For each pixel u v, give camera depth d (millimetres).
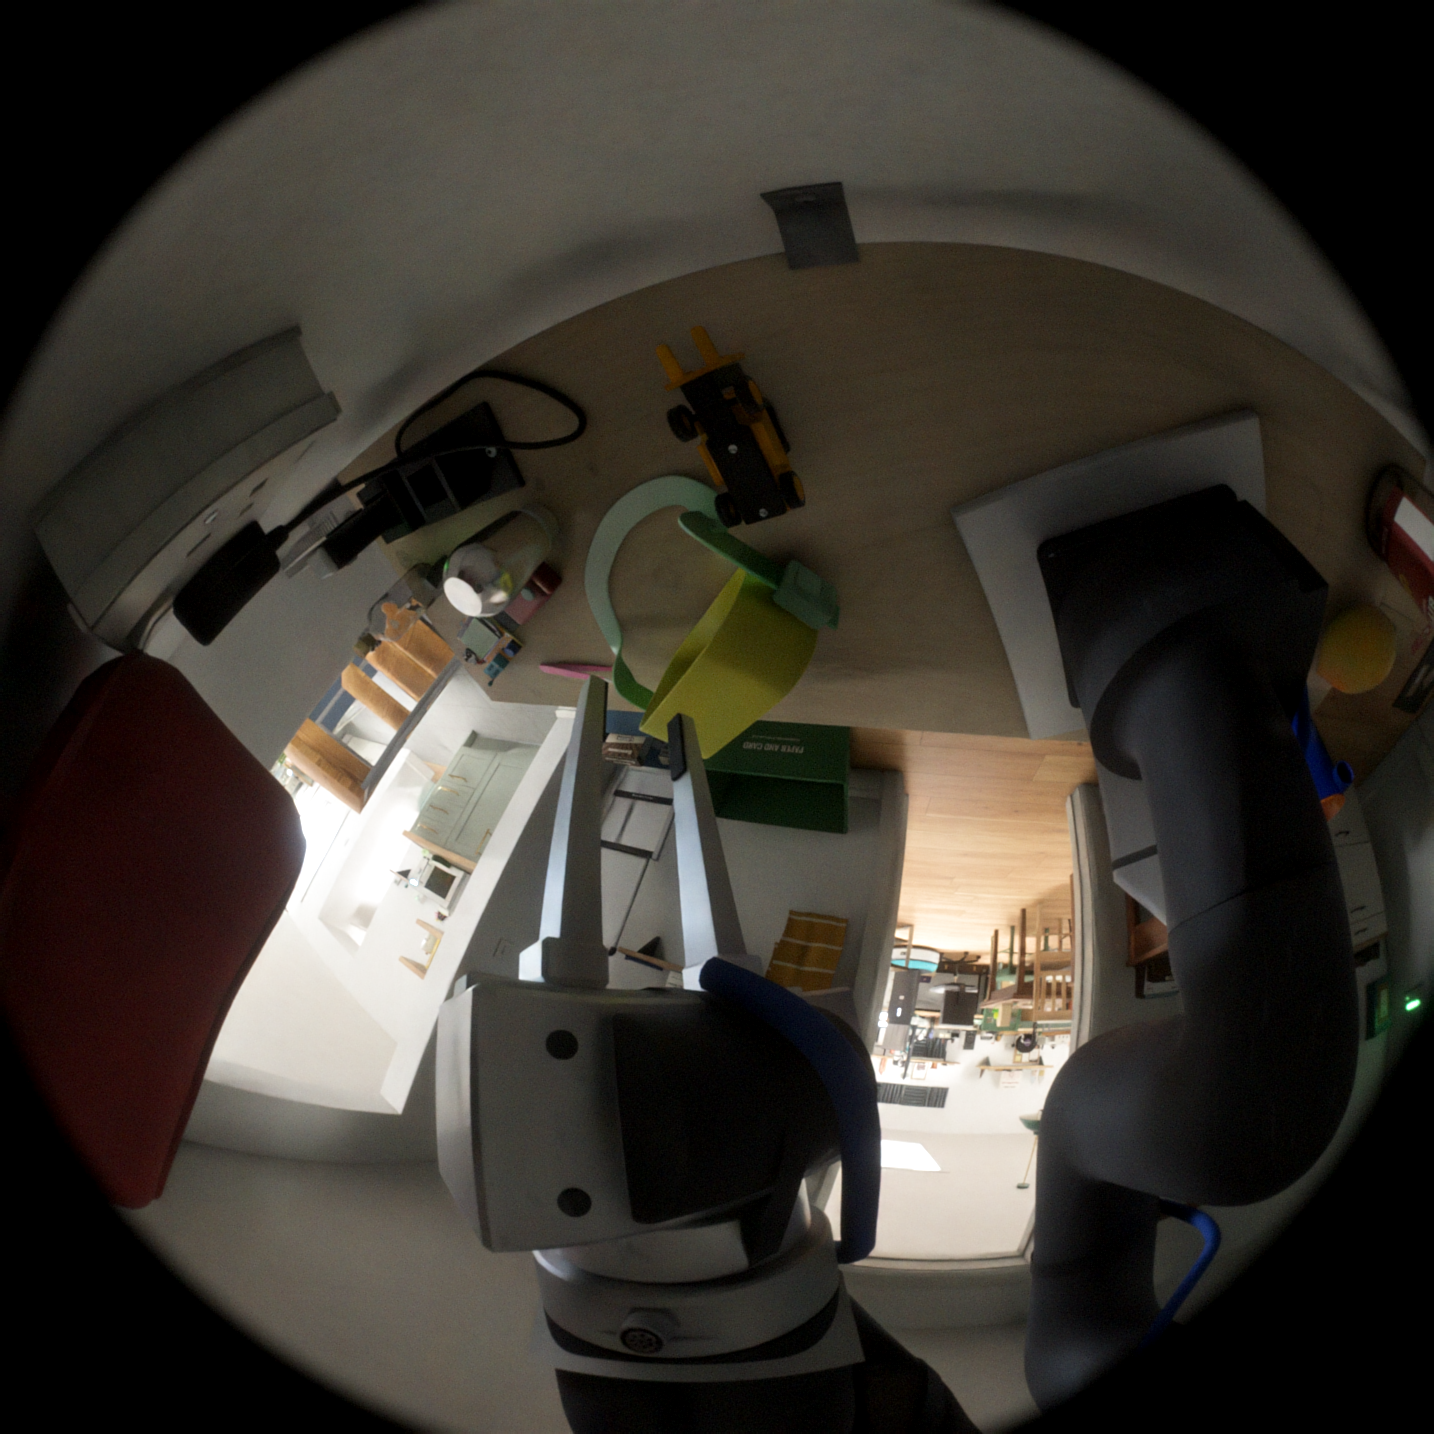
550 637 361
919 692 288
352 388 130
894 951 4235
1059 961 2230
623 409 192
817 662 297
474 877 1535
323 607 843
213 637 94
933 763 1696
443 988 1229
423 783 4080
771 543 236
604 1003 75
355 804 1409
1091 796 1427
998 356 117
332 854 3244
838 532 217
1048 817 1730
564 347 166
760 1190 54
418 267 59
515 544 223
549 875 121
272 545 117
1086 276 67
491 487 243
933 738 1581
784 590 199
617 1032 70
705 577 269
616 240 103
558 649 371
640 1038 64
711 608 278
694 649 319
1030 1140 2519
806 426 177
